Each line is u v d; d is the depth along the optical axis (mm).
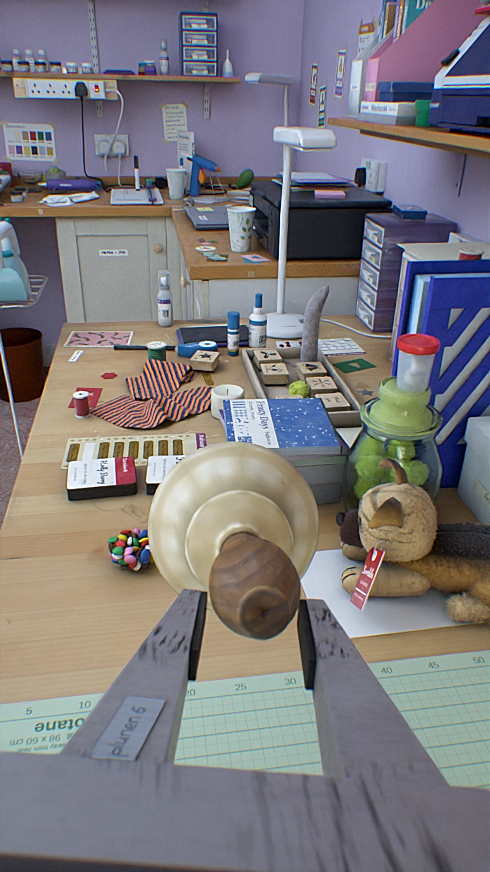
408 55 1263
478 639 690
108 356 1402
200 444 1059
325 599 739
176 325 1596
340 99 2296
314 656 151
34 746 565
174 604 171
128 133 2848
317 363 1300
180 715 136
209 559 250
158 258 2547
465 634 696
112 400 1197
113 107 2791
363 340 1524
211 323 1614
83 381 1280
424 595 749
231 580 161
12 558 794
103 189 2803
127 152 2851
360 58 1408
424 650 675
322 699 137
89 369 1335
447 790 78
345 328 1600
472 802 77
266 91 2852
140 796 74
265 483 283
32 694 617
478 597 706
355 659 148
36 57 2663
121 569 780
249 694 618
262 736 578
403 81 1284
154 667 138
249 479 280
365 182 1992
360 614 719
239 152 2954
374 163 1910
